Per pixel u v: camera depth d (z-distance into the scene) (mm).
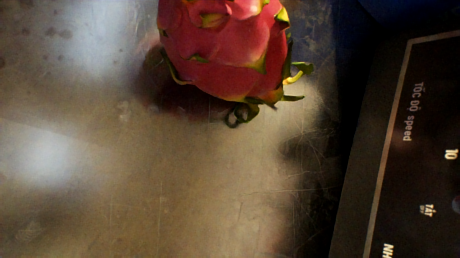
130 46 261
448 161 233
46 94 238
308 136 302
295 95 303
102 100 249
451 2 287
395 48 293
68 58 246
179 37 202
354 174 278
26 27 240
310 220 291
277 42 225
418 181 239
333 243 272
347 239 260
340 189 305
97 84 249
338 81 320
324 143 306
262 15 209
